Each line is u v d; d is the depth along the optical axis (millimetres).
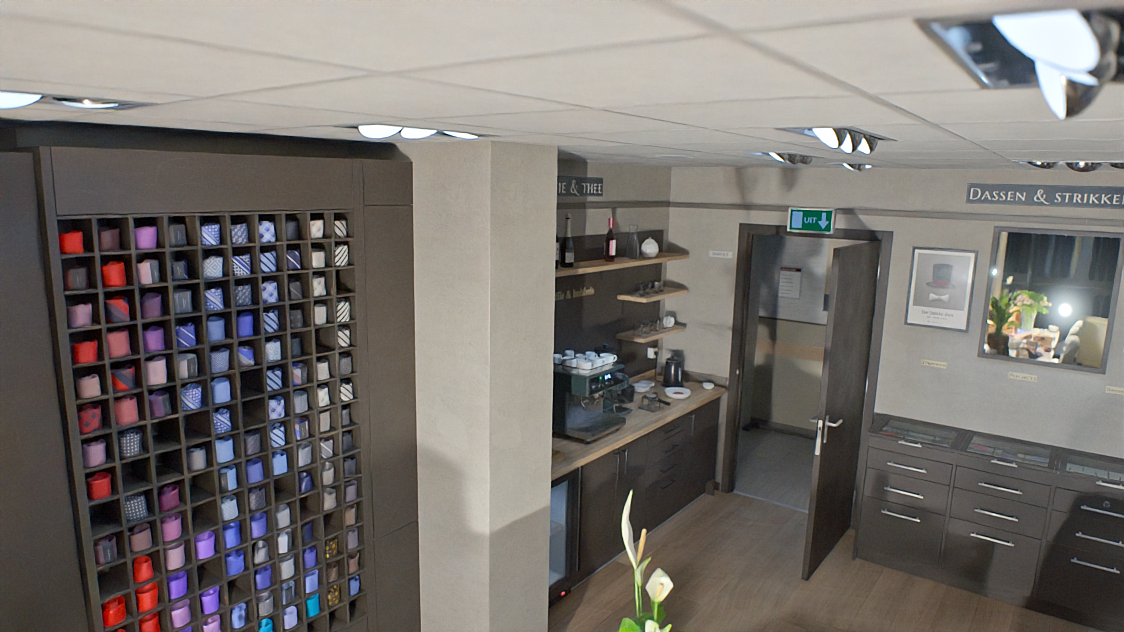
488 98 1493
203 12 757
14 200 2000
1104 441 4270
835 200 5062
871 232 4932
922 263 4762
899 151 2930
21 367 2068
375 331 3050
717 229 5641
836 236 5080
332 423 2987
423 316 3183
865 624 4099
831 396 4411
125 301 2243
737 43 869
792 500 5771
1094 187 4131
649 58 996
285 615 2923
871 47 872
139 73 1193
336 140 3035
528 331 3154
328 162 2758
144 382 2313
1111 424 4237
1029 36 746
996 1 645
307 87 1356
